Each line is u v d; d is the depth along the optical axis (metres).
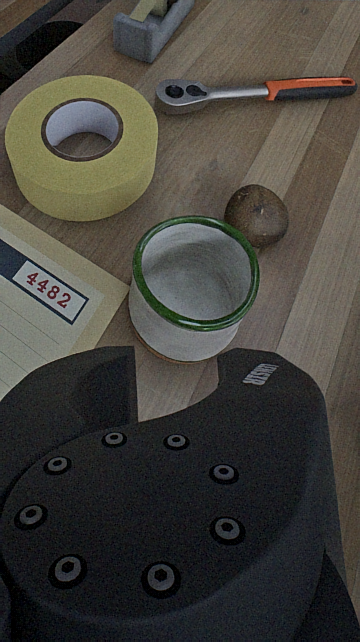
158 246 0.333
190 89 0.496
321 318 0.364
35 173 0.393
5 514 0.069
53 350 0.342
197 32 0.616
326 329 0.359
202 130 0.497
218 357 0.136
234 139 0.489
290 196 0.442
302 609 0.062
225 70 0.565
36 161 0.402
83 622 0.052
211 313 0.357
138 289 0.286
